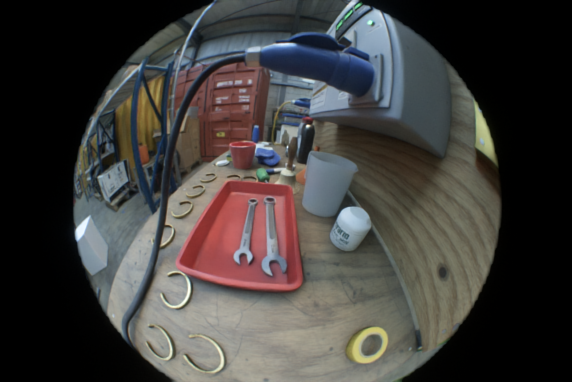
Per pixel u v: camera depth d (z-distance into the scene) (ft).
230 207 0.981
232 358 0.212
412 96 0.200
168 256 0.528
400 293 0.481
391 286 0.538
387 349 0.194
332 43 0.224
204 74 0.298
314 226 0.950
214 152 8.973
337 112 0.714
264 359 0.240
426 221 0.446
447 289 0.165
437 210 0.376
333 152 1.864
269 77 8.821
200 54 5.746
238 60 0.295
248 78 6.039
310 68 0.309
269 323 0.395
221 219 0.860
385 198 0.824
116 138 2.763
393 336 0.253
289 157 1.170
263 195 1.178
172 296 0.358
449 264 0.221
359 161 1.195
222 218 0.869
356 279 0.607
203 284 0.478
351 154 1.351
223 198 1.002
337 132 1.713
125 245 2.155
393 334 0.265
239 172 1.559
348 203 1.288
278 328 0.379
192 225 0.769
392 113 0.278
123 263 0.307
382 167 0.861
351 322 0.395
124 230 2.573
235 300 0.458
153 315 0.212
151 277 0.368
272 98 10.154
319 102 1.072
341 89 0.389
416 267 0.440
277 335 0.350
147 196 3.301
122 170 3.507
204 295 0.434
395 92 0.230
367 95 0.349
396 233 0.674
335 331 0.365
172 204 0.893
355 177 1.269
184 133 5.878
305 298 0.515
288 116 3.508
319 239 0.849
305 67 0.307
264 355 0.258
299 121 3.586
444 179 0.327
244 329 0.350
